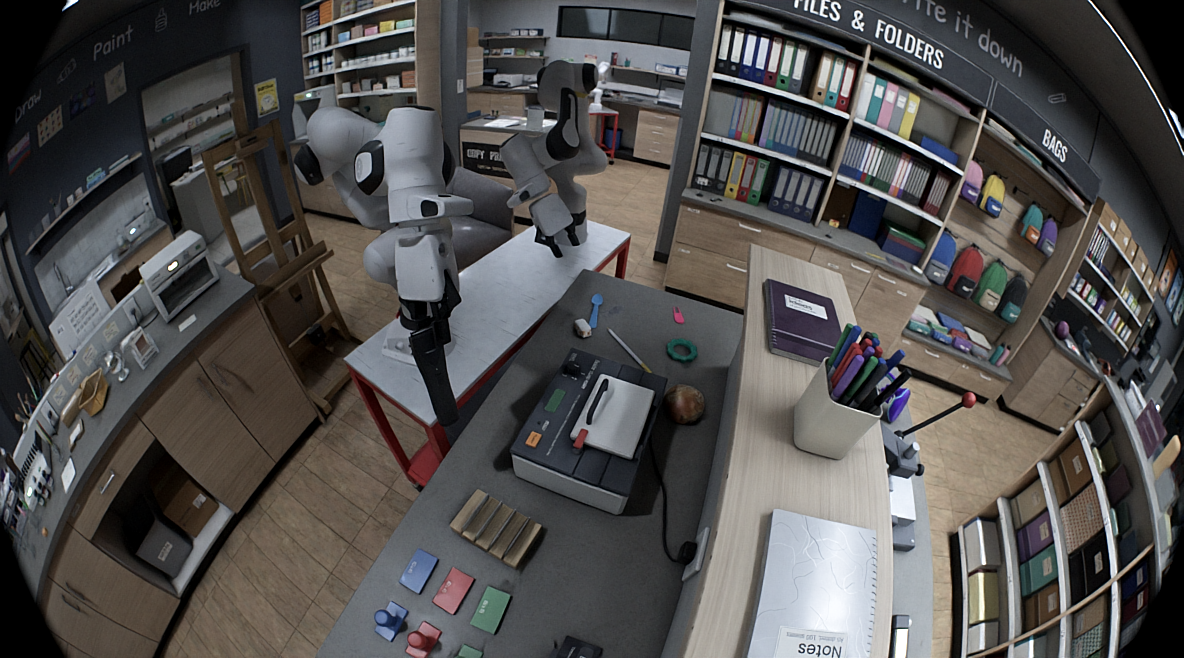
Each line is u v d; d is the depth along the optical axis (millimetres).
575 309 1178
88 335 595
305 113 2961
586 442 691
